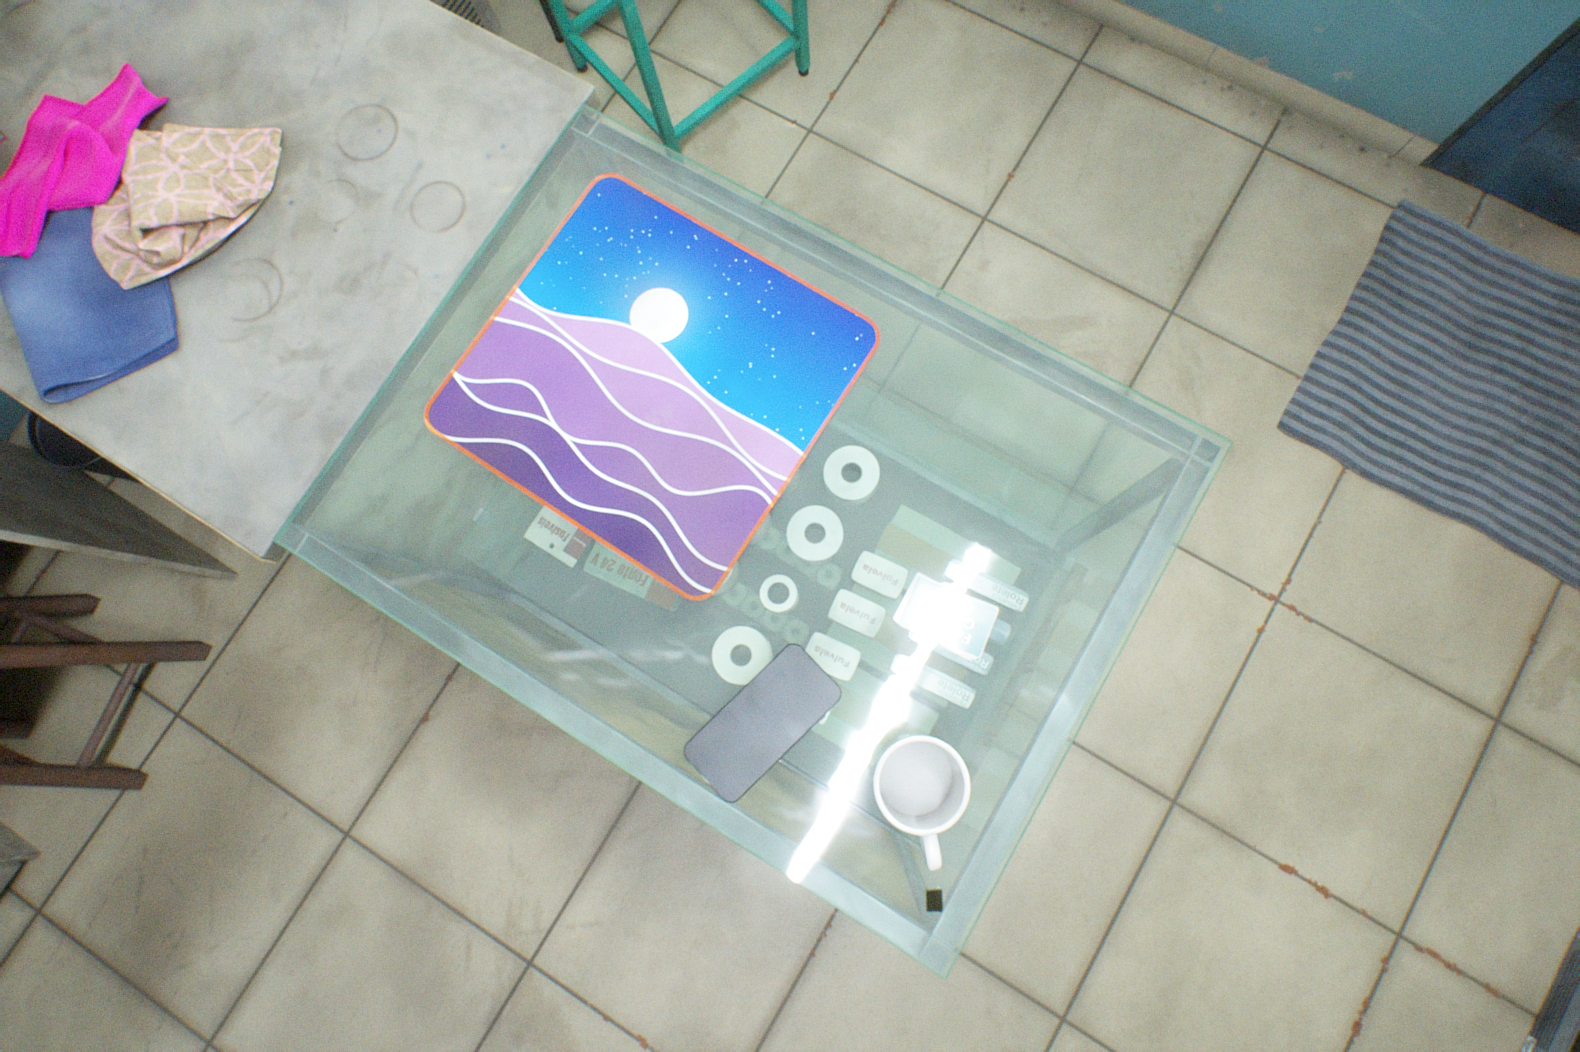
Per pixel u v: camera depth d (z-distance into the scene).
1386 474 1.837
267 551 0.960
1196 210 1.989
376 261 1.019
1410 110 1.873
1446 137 1.883
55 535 1.508
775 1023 1.702
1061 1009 1.679
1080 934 1.703
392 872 1.797
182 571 1.950
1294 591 1.810
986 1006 1.687
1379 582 1.805
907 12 2.132
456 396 0.976
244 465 0.977
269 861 1.814
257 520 0.963
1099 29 2.094
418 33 1.077
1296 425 1.869
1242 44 1.949
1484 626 1.776
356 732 1.858
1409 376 1.881
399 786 1.830
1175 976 1.680
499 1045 1.721
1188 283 1.955
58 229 1.043
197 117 1.071
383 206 1.032
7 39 1.109
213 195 1.017
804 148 2.074
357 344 0.999
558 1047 1.714
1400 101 1.867
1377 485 1.844
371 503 1.086
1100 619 0.905
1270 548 1.830
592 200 1.015
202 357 1.006
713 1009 1.713
